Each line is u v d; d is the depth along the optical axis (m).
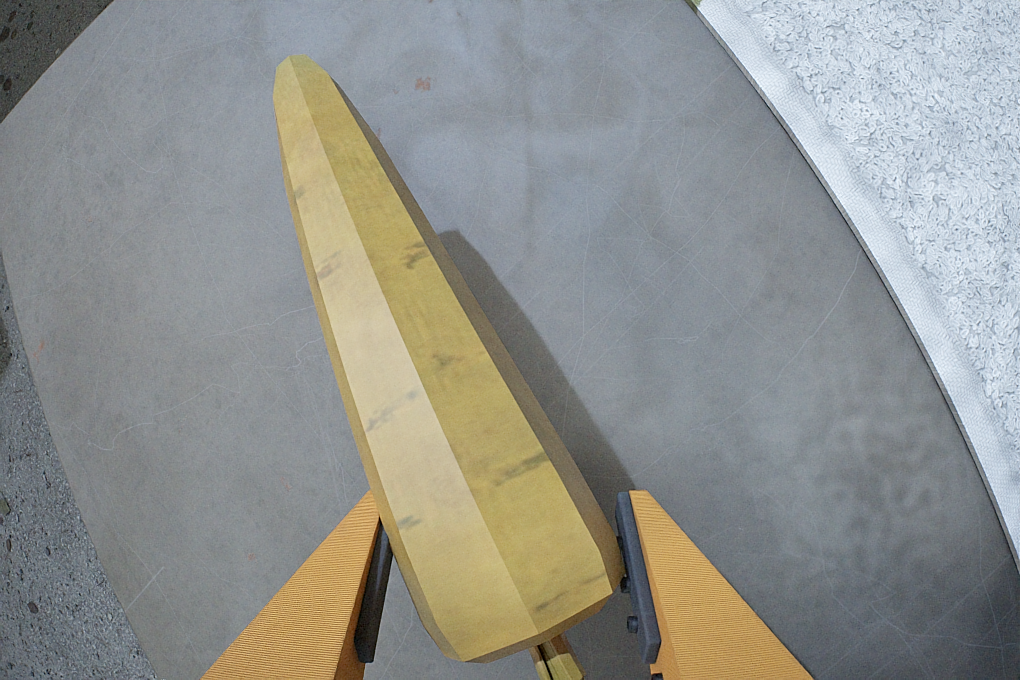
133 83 0.202
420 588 0.086
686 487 0.156
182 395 0.191
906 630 0.140
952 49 0.137
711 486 0.155
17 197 0.217
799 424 0.150
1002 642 0.133
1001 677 0.132
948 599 0.138
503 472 0.088
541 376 0.165
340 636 0.075
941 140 0.138
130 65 0.203
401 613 0.172
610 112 0.163
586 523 0.088
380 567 0.092
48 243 0.210
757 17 0.150
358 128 0.112
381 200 0.105
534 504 0.087
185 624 0.190
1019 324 0.132
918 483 0.142
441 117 0.173
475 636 0.082
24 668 1.467
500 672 0.165
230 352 0.187
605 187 0.163
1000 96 0.134
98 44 0.209
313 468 0.179
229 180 0.189
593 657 0.160
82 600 1.383
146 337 0.195
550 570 0.083
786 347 0.151
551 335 0.165
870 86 0.143
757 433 0.152
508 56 0.169
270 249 0.185
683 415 0.157
